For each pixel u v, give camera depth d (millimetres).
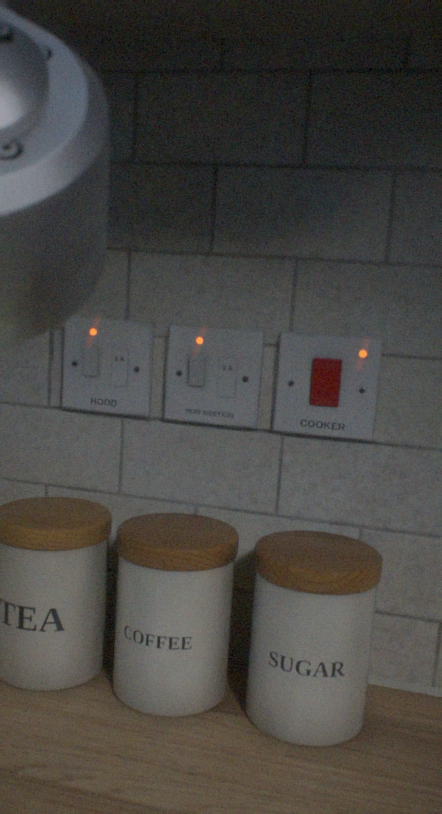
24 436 752
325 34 625
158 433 717
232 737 598
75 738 584
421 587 676
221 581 618
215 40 653
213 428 703
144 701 620
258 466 698
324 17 586
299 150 649
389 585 683
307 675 581
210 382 687
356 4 556
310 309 666
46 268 146
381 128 630
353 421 660
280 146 652
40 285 149
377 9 563
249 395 680
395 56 620
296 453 687
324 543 630
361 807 526
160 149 678
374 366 649
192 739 593
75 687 657
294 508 695
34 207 132
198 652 615
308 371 664
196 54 659
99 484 740
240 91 654
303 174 651
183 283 691
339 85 634
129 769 551
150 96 674
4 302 147
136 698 623
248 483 702
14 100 131
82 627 650
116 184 693
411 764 578
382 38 621
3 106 130
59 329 727
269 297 673
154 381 711
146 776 545
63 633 641
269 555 594
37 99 134
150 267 696
